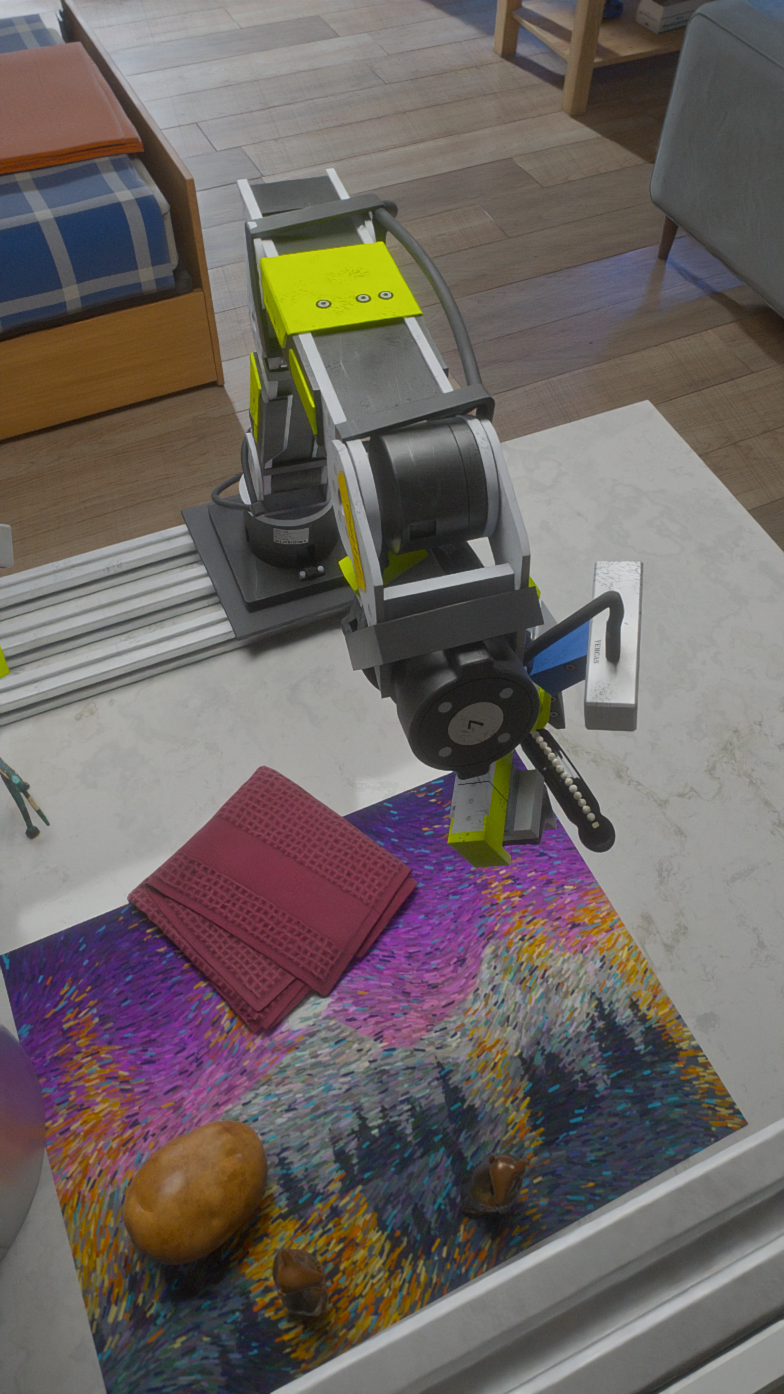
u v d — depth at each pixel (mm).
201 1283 663
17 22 2278
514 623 416
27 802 866
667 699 948
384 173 2869
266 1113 725
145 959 788
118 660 919
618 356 2410
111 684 929
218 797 874
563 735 922
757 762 911
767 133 2108
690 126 2310
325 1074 742
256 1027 754
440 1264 673
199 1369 636
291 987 769
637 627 474
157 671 943
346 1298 660
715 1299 128
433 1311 126
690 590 1029
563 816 873
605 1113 732
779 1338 125
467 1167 708
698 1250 135
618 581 492
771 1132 139
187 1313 653
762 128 2116
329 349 475
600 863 848
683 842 862
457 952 799
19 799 815
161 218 1886
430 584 424
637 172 2913
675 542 1067
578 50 2945
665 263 2646
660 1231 132
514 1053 755
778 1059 758
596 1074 748
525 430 2246
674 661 975
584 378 2358
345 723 922
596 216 2769
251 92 3128
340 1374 122
